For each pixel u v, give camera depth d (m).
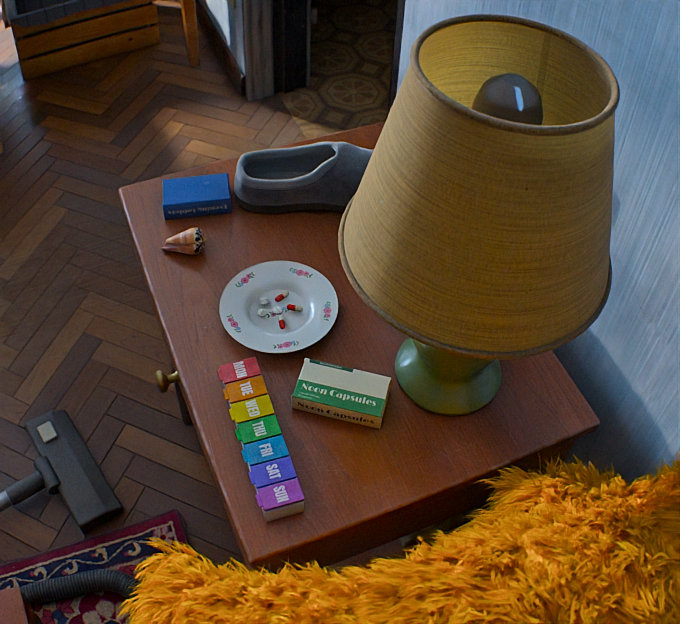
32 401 1.514
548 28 0.616
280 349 0.872
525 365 0.895
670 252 0.738
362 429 0.833
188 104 2.155
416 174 0.585
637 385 0.855
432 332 0.645
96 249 1.785
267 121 2.113
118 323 1.651
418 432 0.833
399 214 0.613
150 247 0.989
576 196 0.567
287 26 2.026
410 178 0.592
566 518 0.618
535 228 0.573
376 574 0.565
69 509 1.328
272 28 2.025
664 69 0.662
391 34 2.440
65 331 1.630
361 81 2.254
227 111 2.137
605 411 0.934
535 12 0.822
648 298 0.794
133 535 1.341
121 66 2.280
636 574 0.538
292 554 0.790
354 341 0.907
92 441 1.465
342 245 0.712
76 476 1.369
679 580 0.532
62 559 1.301
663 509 0.583
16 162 1.982
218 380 0.865
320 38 2.405
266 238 1.006
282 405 0.848
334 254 0.993
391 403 0.855
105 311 1.669
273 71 2.136
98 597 1.262
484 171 0.549
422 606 0.524
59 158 1.995
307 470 0.799
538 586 0.521
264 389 0.829
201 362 0.879
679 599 0.519
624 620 0.498
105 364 1.583
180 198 1.008
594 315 0.672
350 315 0.931
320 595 0.555
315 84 2.235
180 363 0.877
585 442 0.999
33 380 1.546
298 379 0.841
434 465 0.808
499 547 0.574
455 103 0.532
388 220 0.627
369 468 0.804
